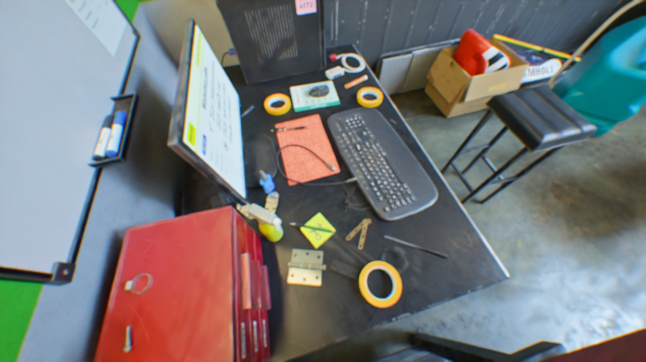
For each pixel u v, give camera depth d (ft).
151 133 2.442
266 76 3.431
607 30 7.805
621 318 3.802
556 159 5.547
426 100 6.775
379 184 2.425
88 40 1.833
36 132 1.269
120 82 2.086
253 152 2.708
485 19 6.030
